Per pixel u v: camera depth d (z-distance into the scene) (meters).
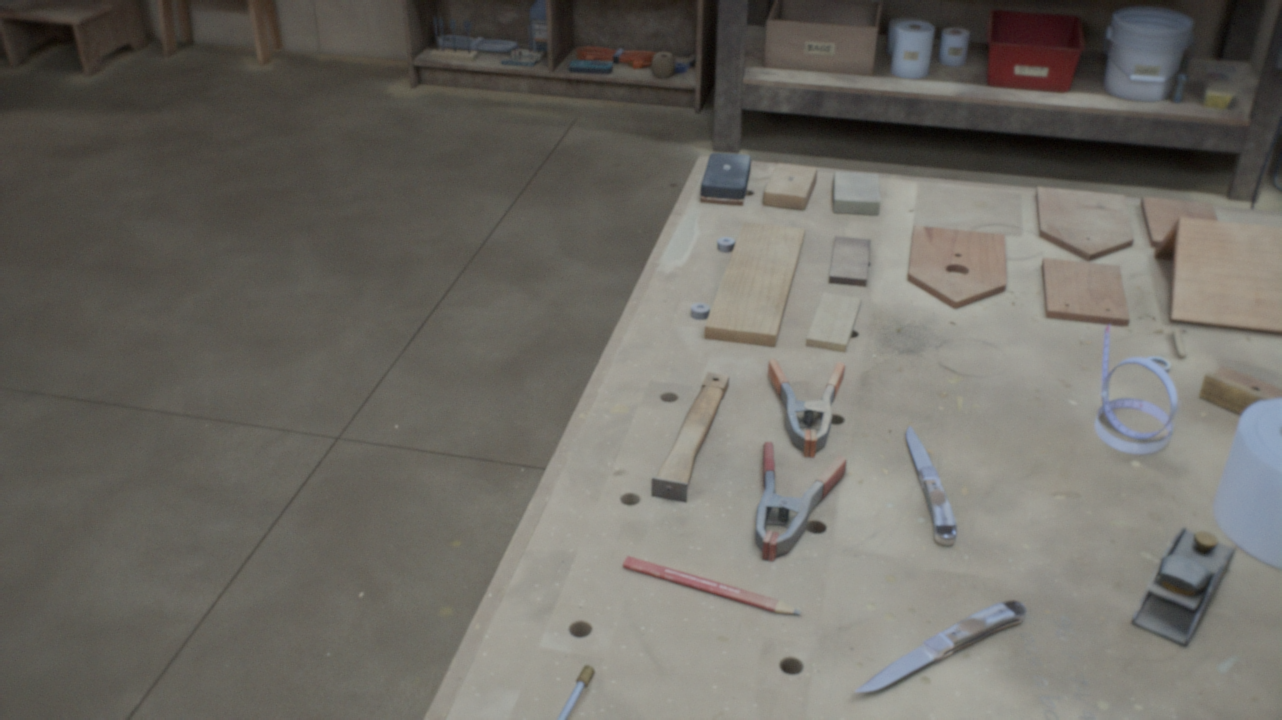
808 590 1.163
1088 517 1.254
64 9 4.791
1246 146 3.802
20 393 2.966
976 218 1.834
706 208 1.860
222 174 4.044
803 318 1.587
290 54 5.049
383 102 4.596
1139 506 1.269
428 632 2.304
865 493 1.286
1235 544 1.220
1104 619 1.130
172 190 3.939
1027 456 1.341
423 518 2.580
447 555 2.484
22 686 2.189
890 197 1.895
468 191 3.941
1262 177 3.840
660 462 1.329
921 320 1.583
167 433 2.831
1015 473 1.315
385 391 2.979
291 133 4.340
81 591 2.393
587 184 3.988
